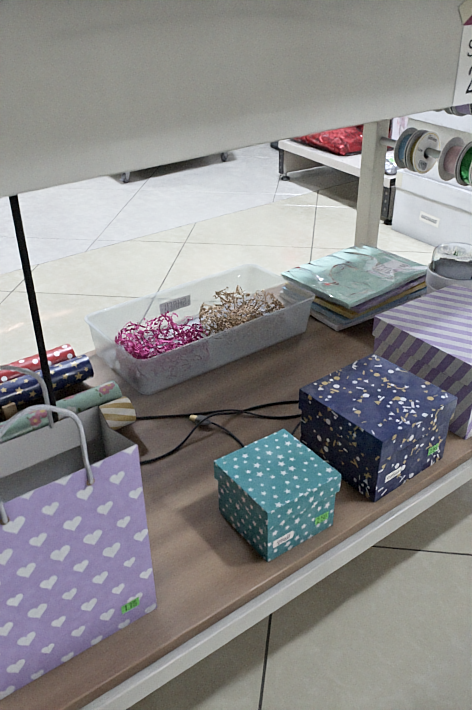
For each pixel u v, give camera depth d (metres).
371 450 0.823
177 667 0.699
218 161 3.279
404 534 1.157
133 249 2.306
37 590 0.606
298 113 0.489
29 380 1.028
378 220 1.514
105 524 0.624
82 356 1.082
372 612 1.020
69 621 0.649
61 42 0.366
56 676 0.656
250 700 0.901
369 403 0.870
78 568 0.627
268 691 0.912
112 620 0.688
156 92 0.413
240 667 0.944
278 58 0.458
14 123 0.369
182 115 0.431
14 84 0.360
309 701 0.899
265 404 1.046
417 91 0.556
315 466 0.795
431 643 0.972
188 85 0.425
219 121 0.450
